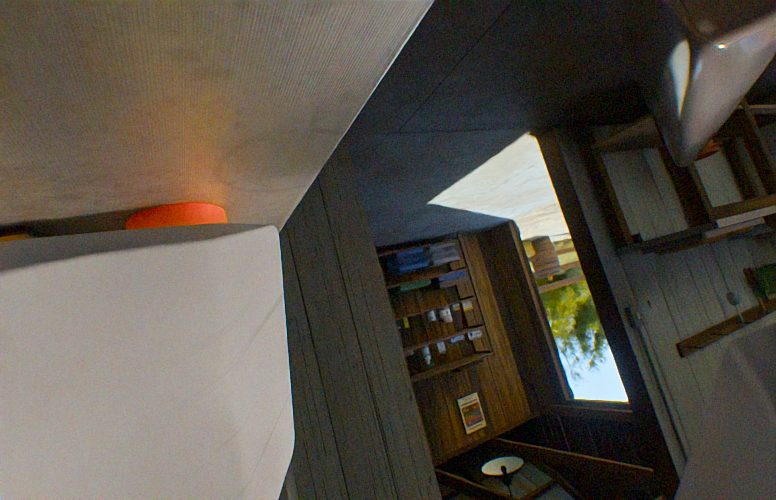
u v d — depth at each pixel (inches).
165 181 9.50
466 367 204.74
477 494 165.36
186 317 2.40
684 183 85.44
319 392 63.46
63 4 4.67
